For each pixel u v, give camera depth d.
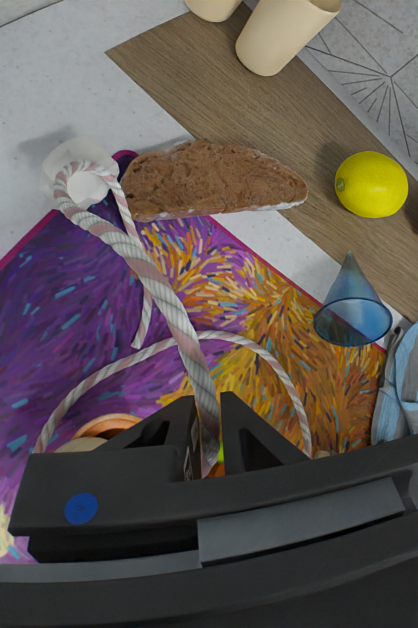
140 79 0.295
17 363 0.166
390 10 0.432
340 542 0.055
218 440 0.105
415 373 0.396
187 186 0.285
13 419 0.153
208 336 0.259
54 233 0.208
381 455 0.074
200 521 0.055
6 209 0.189
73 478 0.052
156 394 0.221
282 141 0.398
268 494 0.061
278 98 0.417
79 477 0.052
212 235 0.299
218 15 0.371
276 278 0.329
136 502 0.052
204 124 0.331
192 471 0.081
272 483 0.063
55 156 0.188
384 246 0.454
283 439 0.098
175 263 0.267
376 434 0.333
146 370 0.222
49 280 0.197
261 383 0.280
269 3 0.334
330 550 0.054
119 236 0.104
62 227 0.213
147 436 0.081
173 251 0.269
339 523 0.060
